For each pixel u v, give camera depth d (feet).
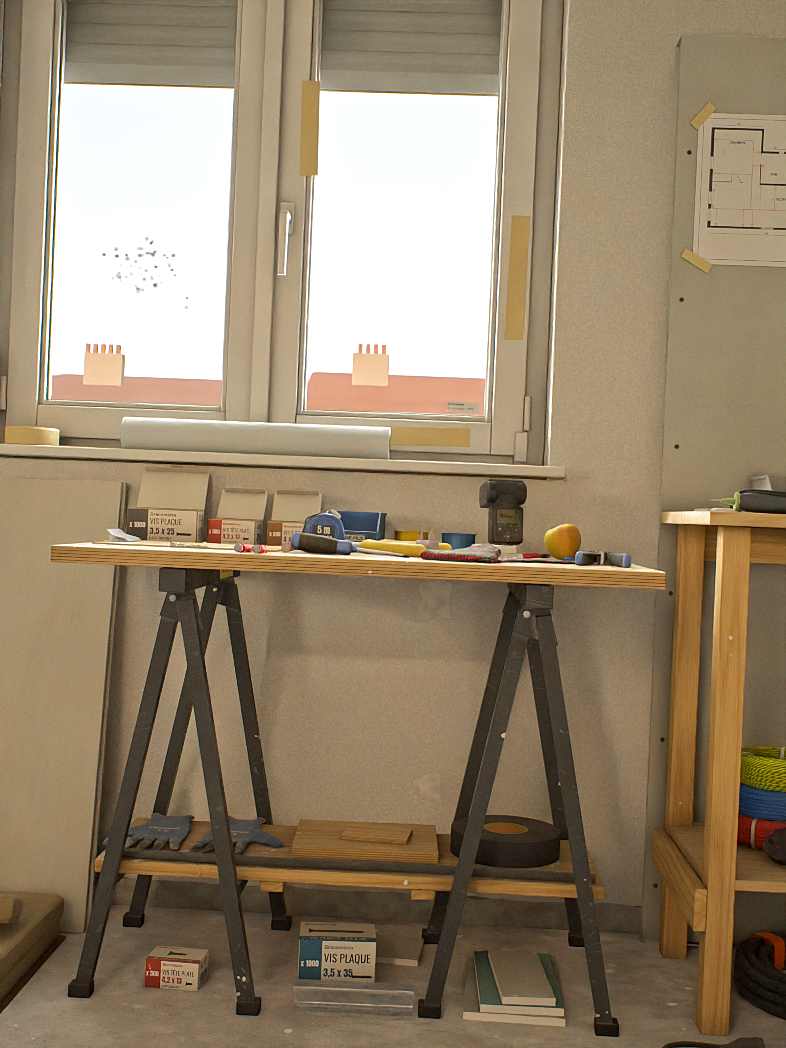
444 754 8.369
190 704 8.010
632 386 8.303
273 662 8.410
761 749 7.688
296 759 8.408
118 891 8.461
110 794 8.460
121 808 6.845
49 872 7.931
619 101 8.294
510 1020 6.775
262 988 7.105
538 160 8.651
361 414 8.679
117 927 8.019
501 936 8.161
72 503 8.306
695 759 8.088
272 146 8.605
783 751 7.680
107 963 7.387
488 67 8.909
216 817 6.722
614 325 8.305
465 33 8.914
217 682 8.426
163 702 8.442
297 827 7.887
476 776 7.940
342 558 6.499
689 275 8.070
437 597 8.361
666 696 8.093
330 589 8.392
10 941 6.878
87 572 8.229
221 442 8.338
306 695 8.403
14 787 8.022
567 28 8.306
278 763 8.413
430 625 8.367
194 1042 6.354
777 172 8.039
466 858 6.772
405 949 7.725
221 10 8.807
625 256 8.299
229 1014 6.722
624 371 8.305
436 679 8.367
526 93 8.586
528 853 7.196
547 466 8.188
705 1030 6.715
